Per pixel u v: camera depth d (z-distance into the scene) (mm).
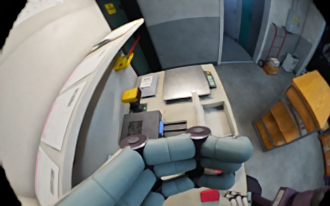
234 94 1589
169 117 626
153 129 459
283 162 785
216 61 1975
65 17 165
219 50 1718
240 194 187
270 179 756
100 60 206
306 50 724
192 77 695
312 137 645
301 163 592
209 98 632
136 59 1440
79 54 302
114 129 527
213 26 1313
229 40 2598
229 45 2427
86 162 293
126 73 721
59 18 139
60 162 81
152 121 481
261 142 1065
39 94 143
